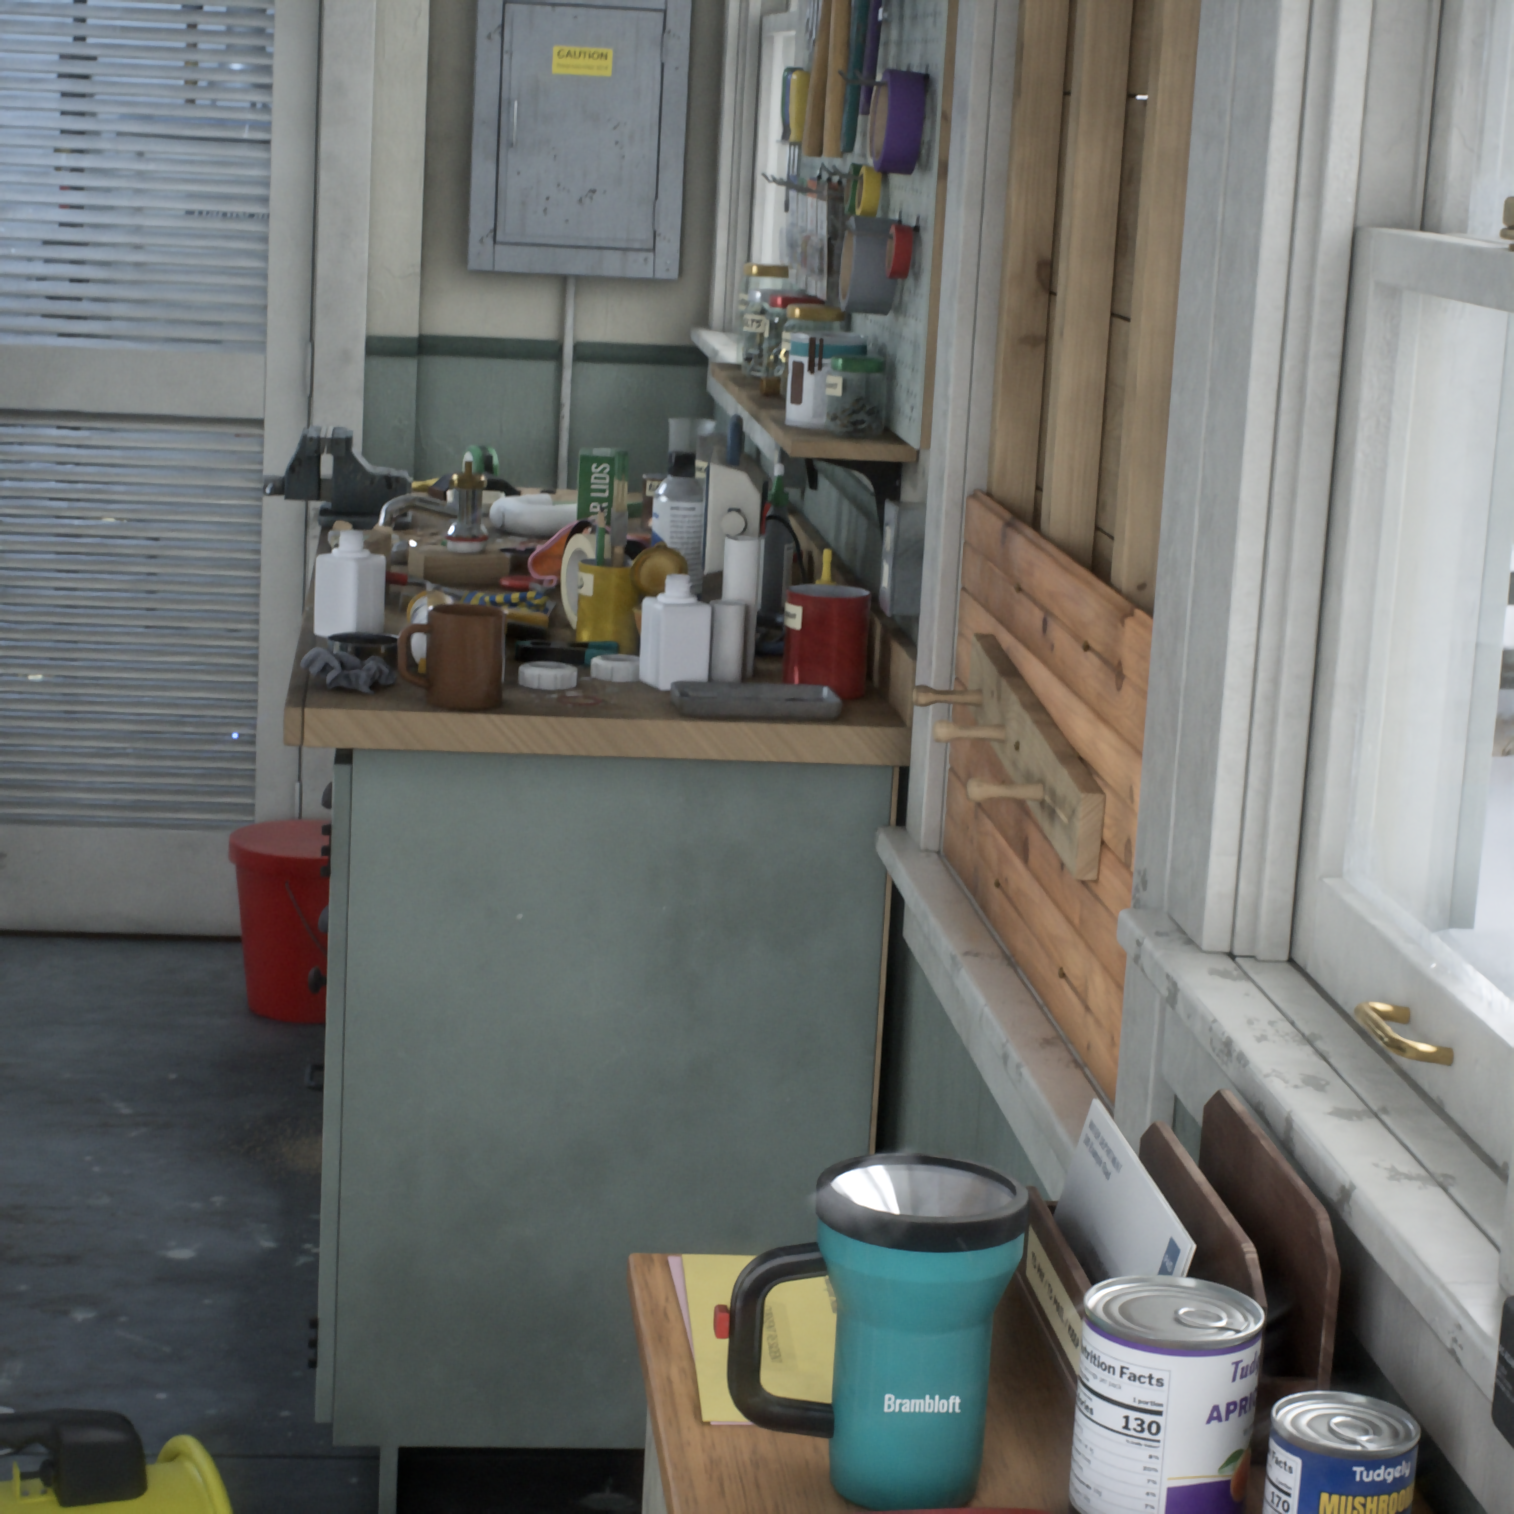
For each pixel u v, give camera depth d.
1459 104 1.960
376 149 5.552
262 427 5.642
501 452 5.749
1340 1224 1.794
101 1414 2.639
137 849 5.761
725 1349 1.767
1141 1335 1.515
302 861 5.253
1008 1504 1.597
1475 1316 1.489
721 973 3.404
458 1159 3.418
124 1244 4.307
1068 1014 2.612
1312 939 2.058
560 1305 3.462
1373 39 1.992
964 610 3.151
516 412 5.737
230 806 5.785
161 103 5.525
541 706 3.349
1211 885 2.099
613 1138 3.430
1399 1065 1.873
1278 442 2.039
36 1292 4.123
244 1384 3.872
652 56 5.540
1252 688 2.075
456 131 5.628
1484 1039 1.727
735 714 3.337
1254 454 2.043
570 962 3.386
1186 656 2.180
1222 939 2.107
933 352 3.309
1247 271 2.046
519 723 3.298
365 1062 3.386
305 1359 3.957
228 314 5.599
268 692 5.727
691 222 5.700
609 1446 3.500
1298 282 2.019
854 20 3.617
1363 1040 1.928
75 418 5.610
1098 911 2.514
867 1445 1.573
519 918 3.371
